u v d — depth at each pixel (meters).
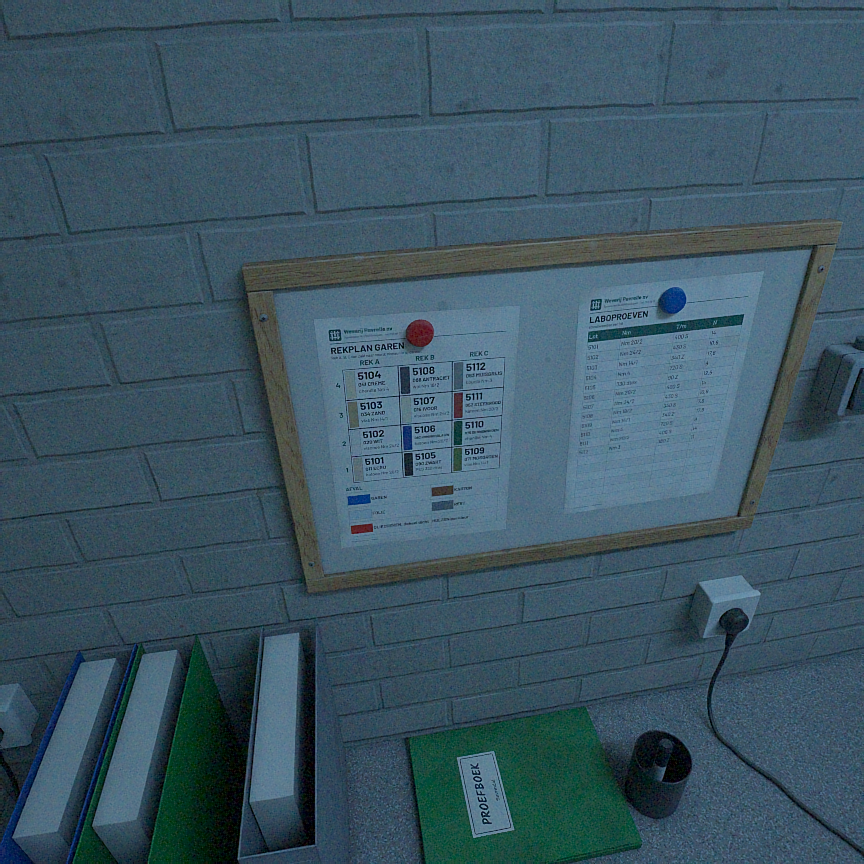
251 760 0.632
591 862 0.798
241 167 0.514
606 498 0.760
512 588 0.835
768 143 0.573
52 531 0.671
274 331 0.575
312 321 0.582
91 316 0.558
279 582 0.763
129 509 0.672
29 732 0.793
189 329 0.579
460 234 0.573
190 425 0.631
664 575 0.872
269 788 0.605
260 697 0.698
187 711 0.697
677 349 0.663
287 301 0.568
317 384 0.617
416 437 0.668
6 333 0.553
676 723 0.968
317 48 0.477
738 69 0.534
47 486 0.641
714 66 0.529
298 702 0.705
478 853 0.801
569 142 0.545
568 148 0.547
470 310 0.601
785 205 0.608
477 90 0.511
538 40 0.498
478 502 0.730
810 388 0.737
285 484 0.667
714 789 0.873
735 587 0.880
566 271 0.596
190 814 0.660
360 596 0.798
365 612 0.814
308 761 0.723
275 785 0.607
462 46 0.492
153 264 0.543
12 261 0.522
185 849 0.631
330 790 0.699
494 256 0.571
